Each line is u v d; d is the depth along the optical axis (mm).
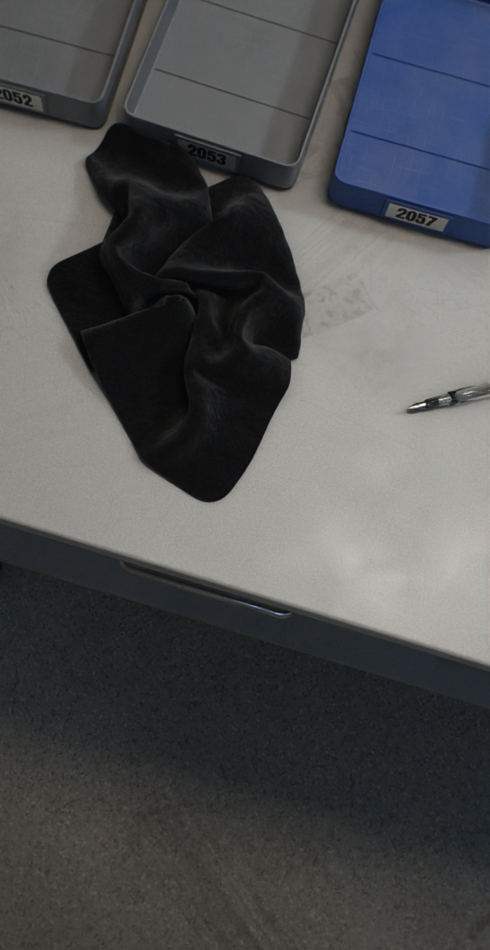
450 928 1555
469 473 806
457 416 818
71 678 1613
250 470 793
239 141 864
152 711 1609
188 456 784
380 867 1571
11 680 1606
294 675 1640
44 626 1632
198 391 780
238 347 784
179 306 787
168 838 1560
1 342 806
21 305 816
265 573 772
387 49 900
